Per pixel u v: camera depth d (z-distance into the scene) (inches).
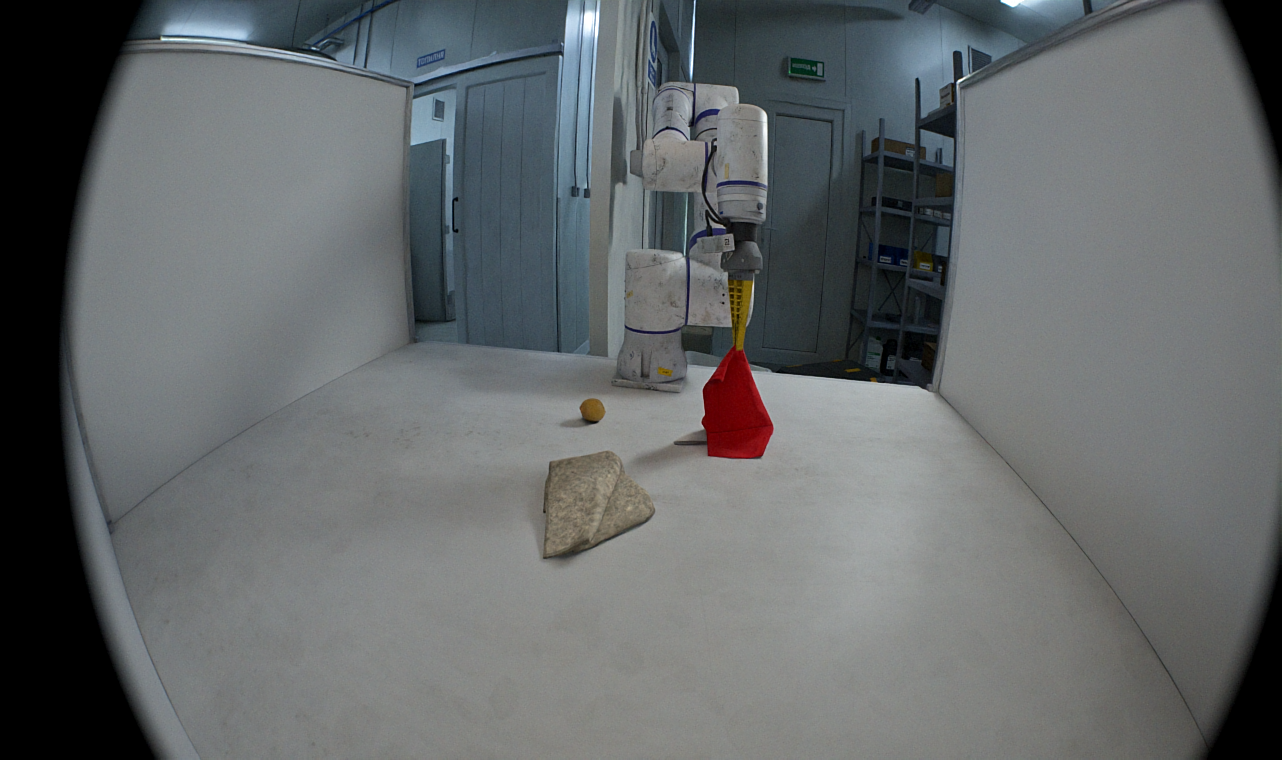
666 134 34.84
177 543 11.43
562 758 11.34
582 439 33.23
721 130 29.06
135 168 8.78
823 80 121.83
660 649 16.40
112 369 8.85
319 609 13.79
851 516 25.26
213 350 21.55
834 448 33.61
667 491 27.56
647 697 14.17
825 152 130.62
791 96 125.88
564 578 19.76
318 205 34.05
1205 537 7.59
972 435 35.69
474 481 26.43
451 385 41.22
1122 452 16.13
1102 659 10.95
